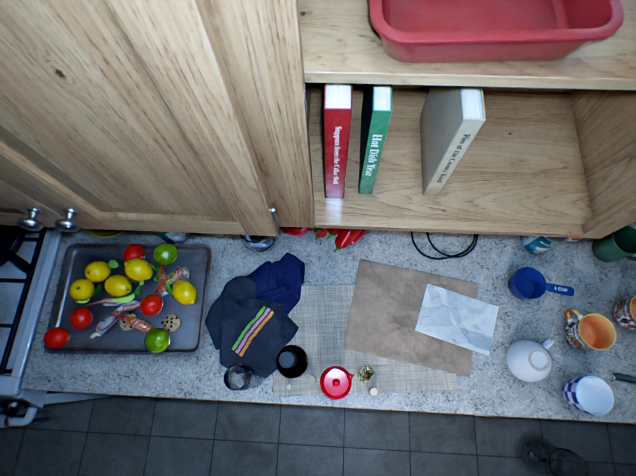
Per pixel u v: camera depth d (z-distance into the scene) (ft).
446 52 1.238
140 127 1.292
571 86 1.326
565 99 2.483
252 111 1.283
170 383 3.447
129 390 3.436
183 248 3.764
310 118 2.481
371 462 5.852
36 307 3.684
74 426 6.108
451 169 1.996
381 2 1.203
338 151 1.810
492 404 3.331
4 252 3.758
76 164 1.558
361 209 2.269
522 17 1.357
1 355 3.594
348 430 6.000
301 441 5.966
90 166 1.569
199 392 3.417
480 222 2.223
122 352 3.422
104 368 3.501
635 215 1.907
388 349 3.487
